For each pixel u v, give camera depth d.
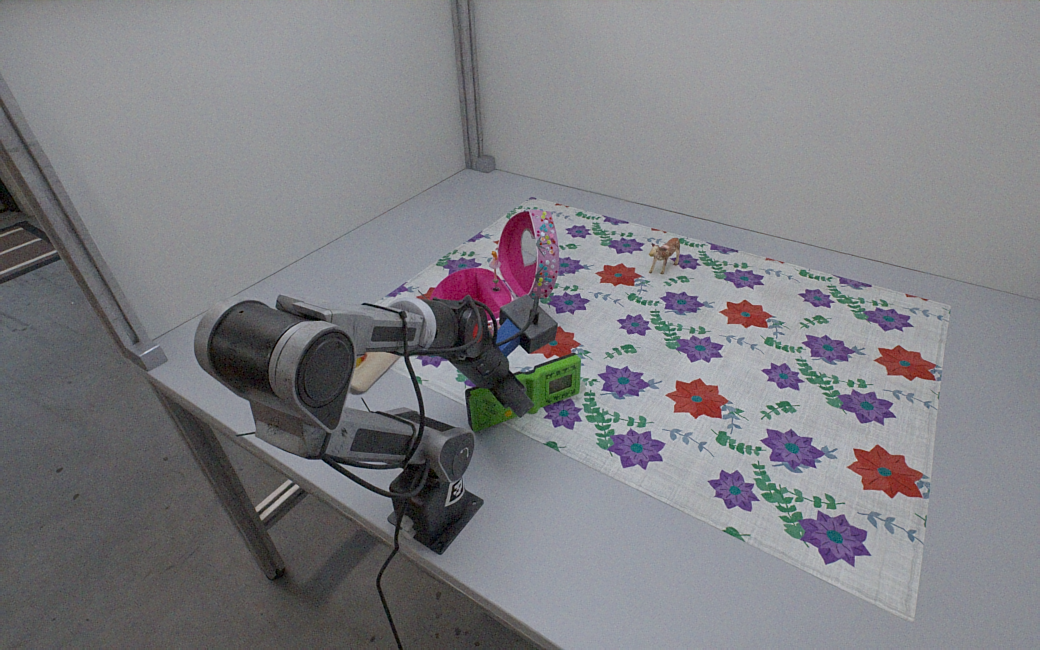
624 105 1.295
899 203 1.093
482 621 1.346
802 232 1.225
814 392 0.873
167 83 0.904
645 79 1.237
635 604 0.625
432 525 0.665
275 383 0.368
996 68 0.915
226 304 0.395
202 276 1.060
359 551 1.497
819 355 0.942
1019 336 0.970
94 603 1.404
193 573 1.460
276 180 1.124
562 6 1.253
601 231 1.299
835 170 1.125
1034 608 0.611
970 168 1.003
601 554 0.672
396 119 1.336
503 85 1.446
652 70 1.219
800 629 0.599
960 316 1.018
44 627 1.361
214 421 0.876
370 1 1.170
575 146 1.424
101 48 0.817
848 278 1.123
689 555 0.669
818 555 0.663
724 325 1.012
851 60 1.015
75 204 0.854
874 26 0.972
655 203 1.385
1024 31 0.875
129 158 0.894
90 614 1.383
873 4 0.957
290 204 1.169
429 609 1.372
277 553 1.406
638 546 0.679
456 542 0.689
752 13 1.061
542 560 0.668
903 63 0.977
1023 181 0.972
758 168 1.205
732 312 1.042
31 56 0.756
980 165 0.993
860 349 0.951
